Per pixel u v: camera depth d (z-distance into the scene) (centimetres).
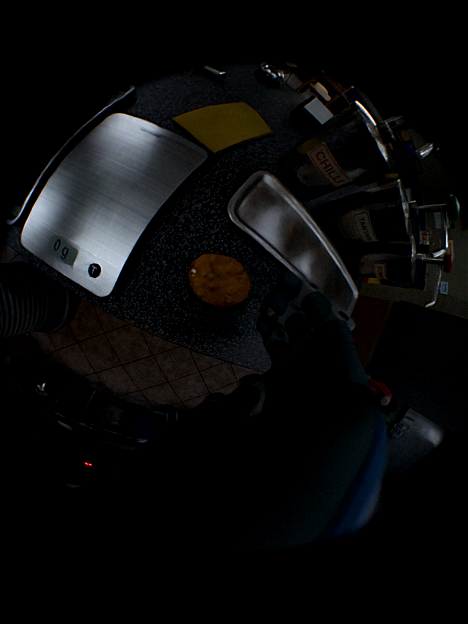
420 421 110.0
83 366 71.3
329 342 8.1
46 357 51.7
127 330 85.6
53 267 8.3
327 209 24.5
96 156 6.6
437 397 33.2
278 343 16.2
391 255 21.7
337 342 7.6
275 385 12.0
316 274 27.8
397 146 82.5
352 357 6.2
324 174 14.8
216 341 22.1
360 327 100.5
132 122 6.5
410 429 118.1
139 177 10.7
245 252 20.7
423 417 109.1
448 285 99.9
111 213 10.6
